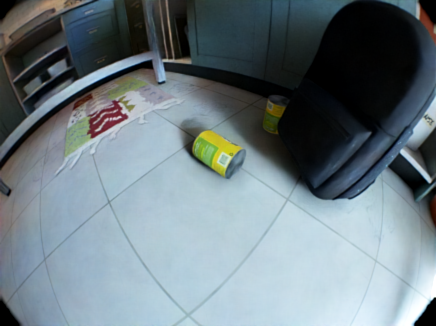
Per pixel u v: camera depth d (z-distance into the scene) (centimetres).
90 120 55.4
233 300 16.8
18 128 24.3
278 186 31.4
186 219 27.0
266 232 24.7
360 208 24.8
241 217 27.1
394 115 9.6
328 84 21.0
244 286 18.4
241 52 49.6
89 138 45.3
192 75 87.1
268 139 42.2
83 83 45.8
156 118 52.1
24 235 15.9
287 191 30.3
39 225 20.5
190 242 24.0
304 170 25.1
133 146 41.9
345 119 16.5
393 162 29.7
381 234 18.6
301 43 32.6
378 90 11.3
